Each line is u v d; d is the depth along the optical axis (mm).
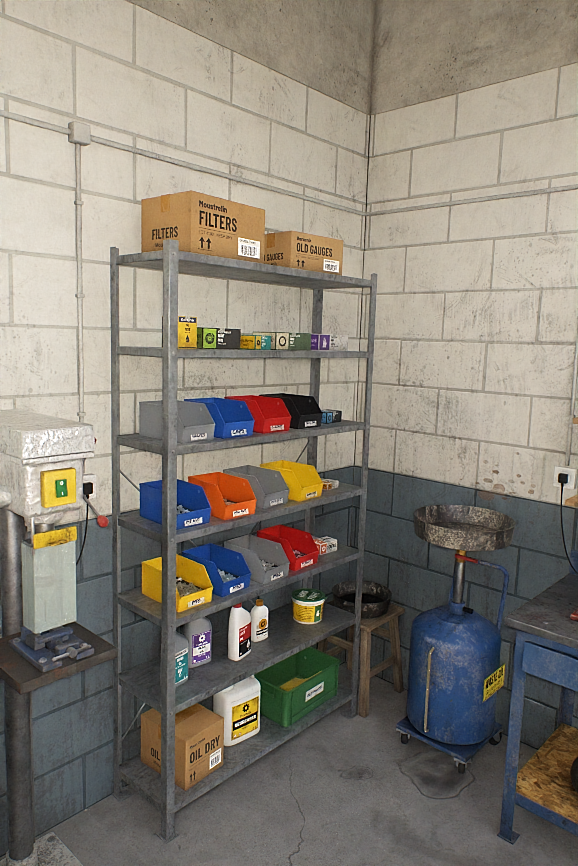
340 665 3548
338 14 2928
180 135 2378
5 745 2149
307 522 3179
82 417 2193
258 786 2569
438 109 2934
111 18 2126
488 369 2871
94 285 2193
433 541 2605
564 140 2574
